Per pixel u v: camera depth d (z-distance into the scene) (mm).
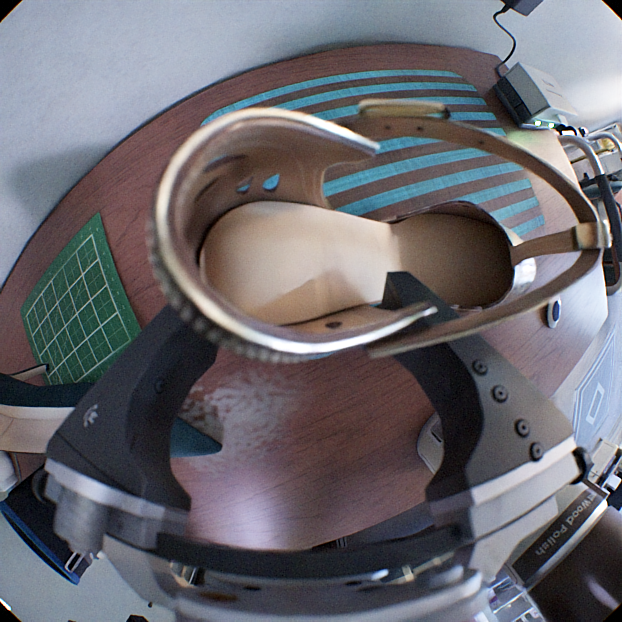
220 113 151
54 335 156
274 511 187
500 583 1017
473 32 128
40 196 128
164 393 69
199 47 107
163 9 52
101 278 157
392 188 165
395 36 152
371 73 153
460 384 62
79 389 129
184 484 180
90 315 158
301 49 155
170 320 75
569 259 186
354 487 189
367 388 180
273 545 193
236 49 128
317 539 195
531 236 177
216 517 185
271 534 191
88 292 156
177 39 87
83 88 74
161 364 67
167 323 74
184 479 179
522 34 97
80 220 151
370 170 163
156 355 65
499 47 149
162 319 76
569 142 239
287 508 188
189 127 152
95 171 147
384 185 165
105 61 66
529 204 174
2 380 76
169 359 71
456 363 63
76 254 152
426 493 54
